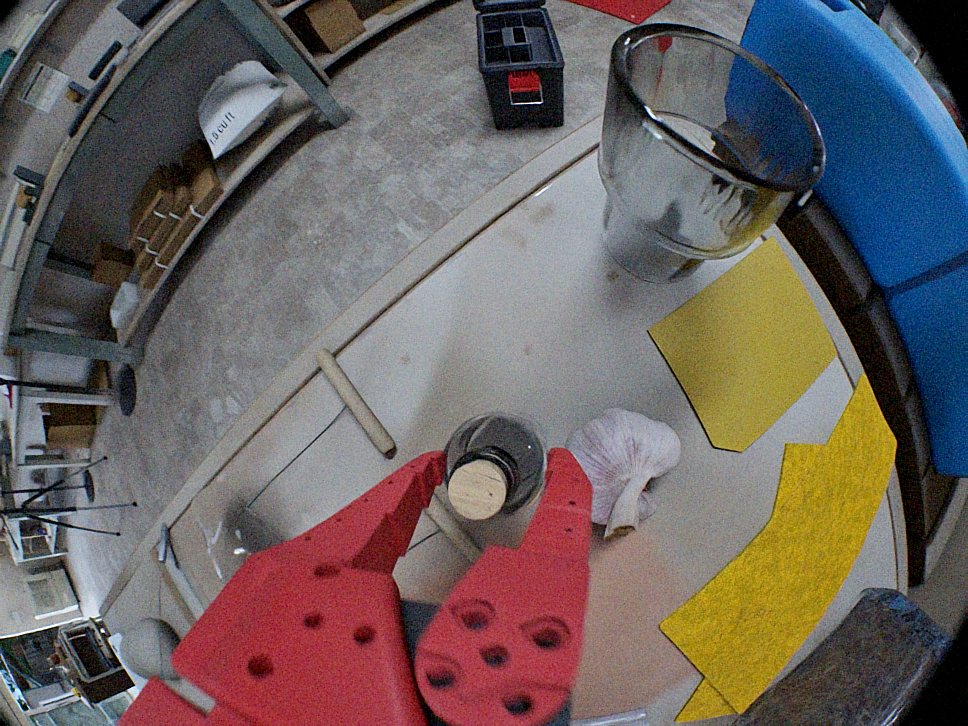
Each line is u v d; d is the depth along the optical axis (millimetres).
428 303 205
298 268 1205
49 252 967
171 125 1133
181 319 1382
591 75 995
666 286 172
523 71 773
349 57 1310
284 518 219
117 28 449
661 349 169
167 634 219
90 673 862
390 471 202
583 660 161
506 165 1043
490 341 194
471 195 1063
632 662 153
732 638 132
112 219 1254
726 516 151
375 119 1200
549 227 191
